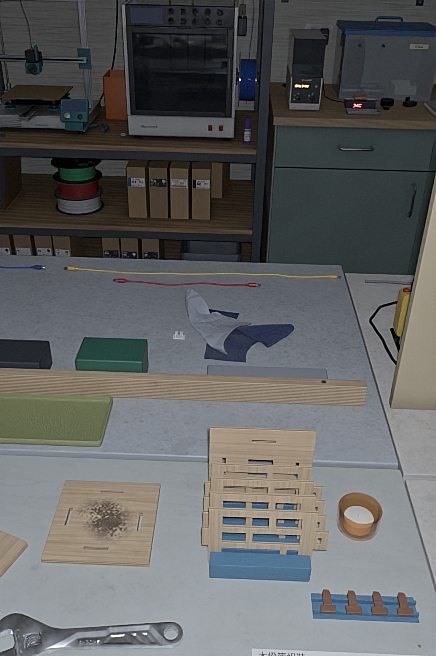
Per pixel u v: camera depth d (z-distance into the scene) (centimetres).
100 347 108.1
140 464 93.5
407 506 87.7
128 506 85.7
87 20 271.4
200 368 113.8
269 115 278.9
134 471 92.3
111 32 273.6
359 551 81.3
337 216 252.3
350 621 73.1
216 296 135.8
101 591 75.7
